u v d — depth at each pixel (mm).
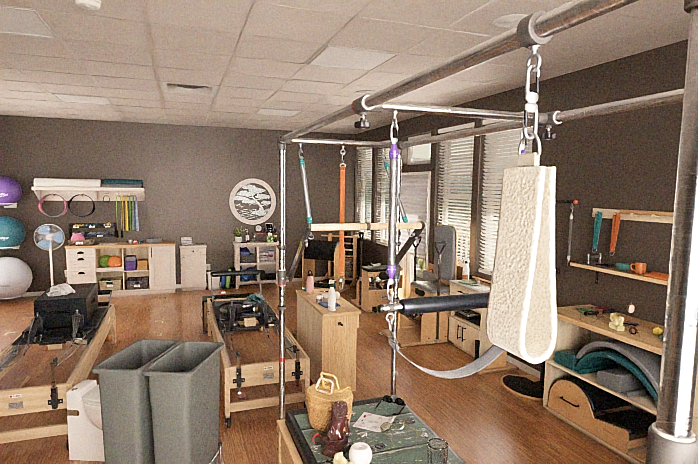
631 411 3524
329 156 9150
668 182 3363
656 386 3003
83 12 2890
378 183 8447
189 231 8416
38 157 7528
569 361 3674
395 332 2757
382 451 2143
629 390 3278
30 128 7452
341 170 2561
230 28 3148
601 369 3651
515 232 726
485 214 5517
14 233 7107
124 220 8041
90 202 7840
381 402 2631
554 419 3809
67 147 7649
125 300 7502
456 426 3675
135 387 2493
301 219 9087
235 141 8528
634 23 2946
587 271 4049
